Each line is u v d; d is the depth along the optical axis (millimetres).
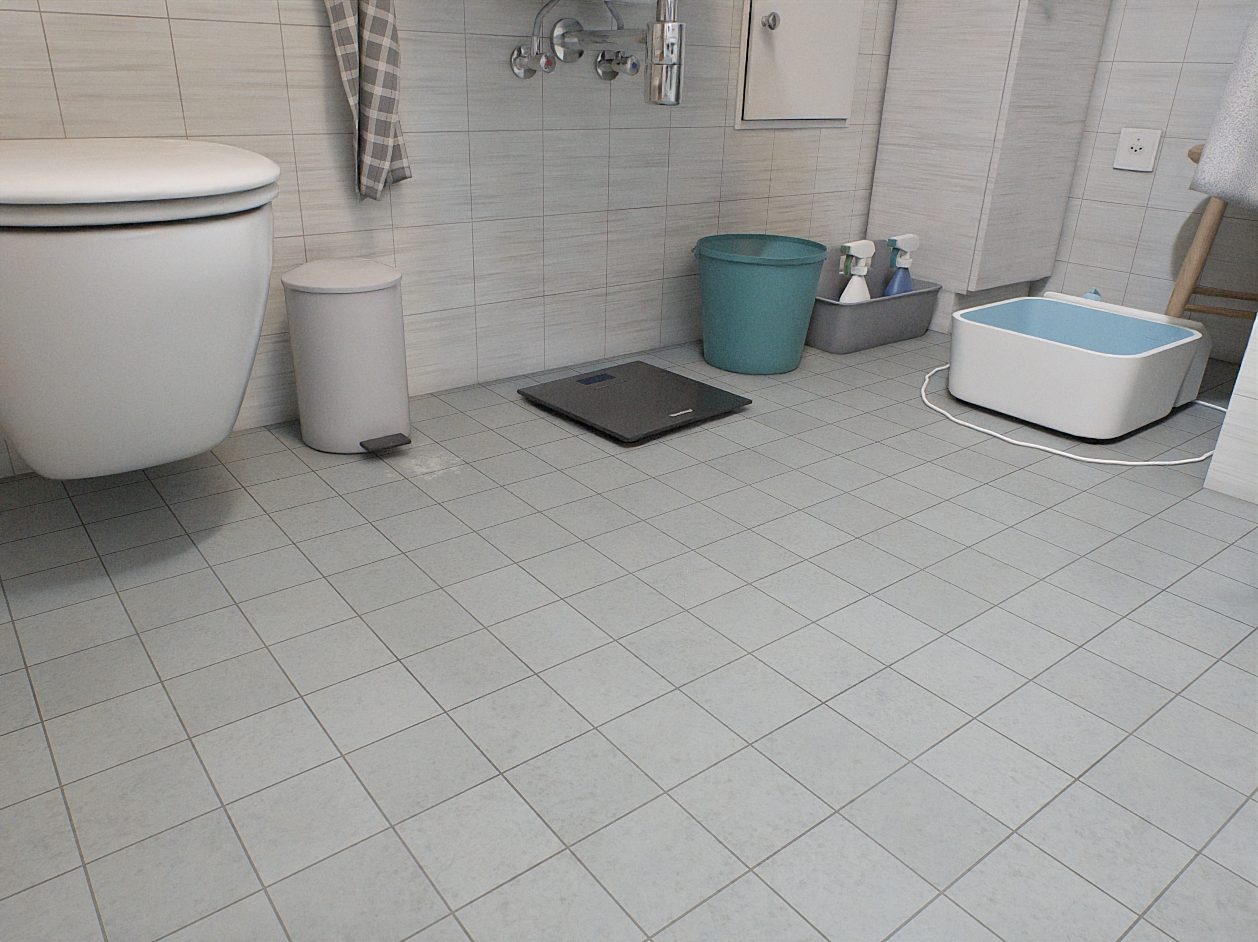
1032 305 1810
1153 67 1991
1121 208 2108
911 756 813
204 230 859
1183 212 2008
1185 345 1536
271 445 1421
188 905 649
